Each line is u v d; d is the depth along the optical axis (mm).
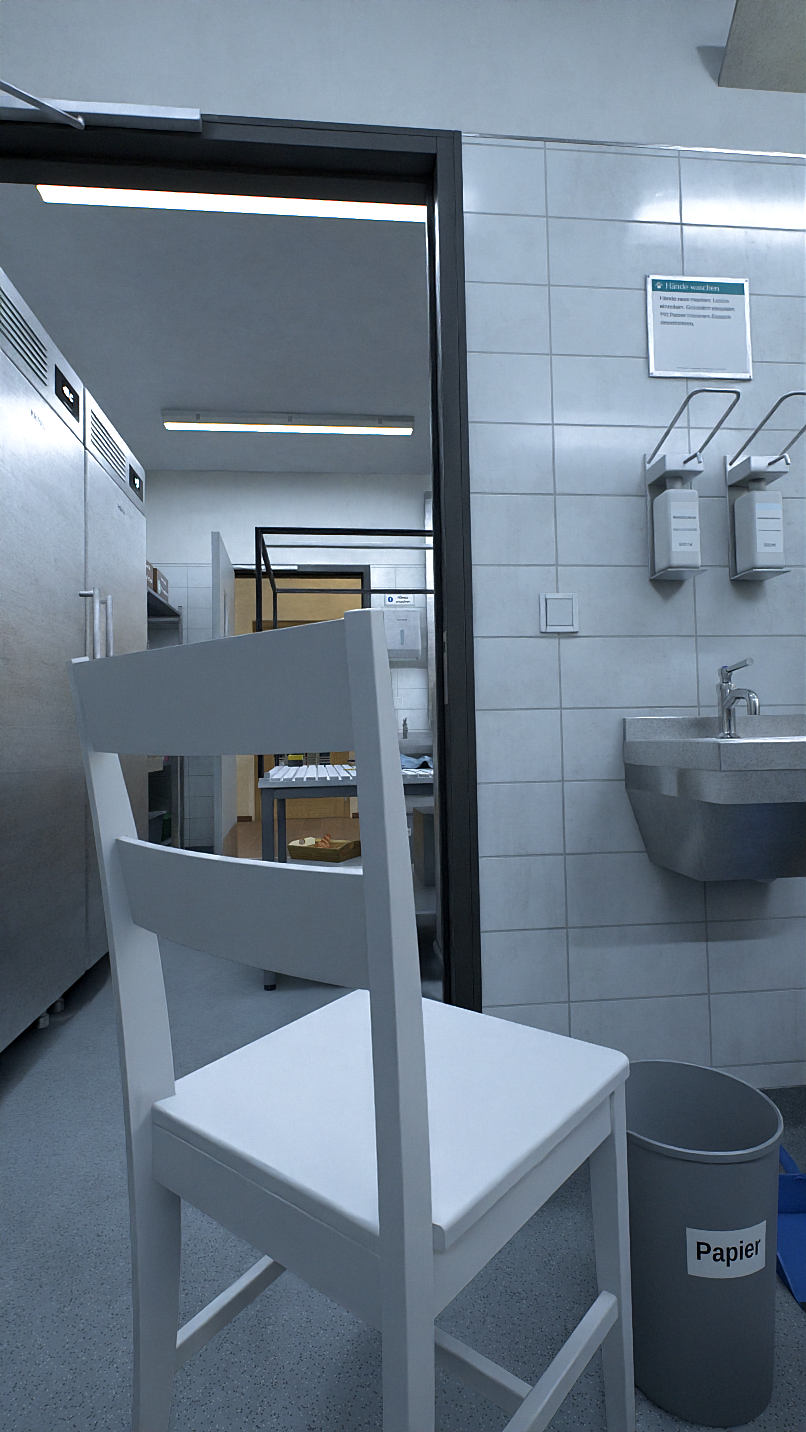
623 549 1449
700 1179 829
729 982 1434
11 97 1323
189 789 4866
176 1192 723
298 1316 1008
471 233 1444
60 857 1943
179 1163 720
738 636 1466
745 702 1461
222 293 2996
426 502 5048
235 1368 927
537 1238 1155
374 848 500
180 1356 762
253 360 3530
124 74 1387
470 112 1454
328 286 2963
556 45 1478
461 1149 660
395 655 4940
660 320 1469
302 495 5023
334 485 5048
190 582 4922
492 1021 954
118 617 2505
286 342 3376
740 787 1073
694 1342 837
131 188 1506
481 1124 702
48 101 1329
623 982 1413
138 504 2805
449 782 1398
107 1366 933
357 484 5065
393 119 1437
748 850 1168
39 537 1837
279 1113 730
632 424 1461
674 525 1376
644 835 1407
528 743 1413
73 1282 1080
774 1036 1439
